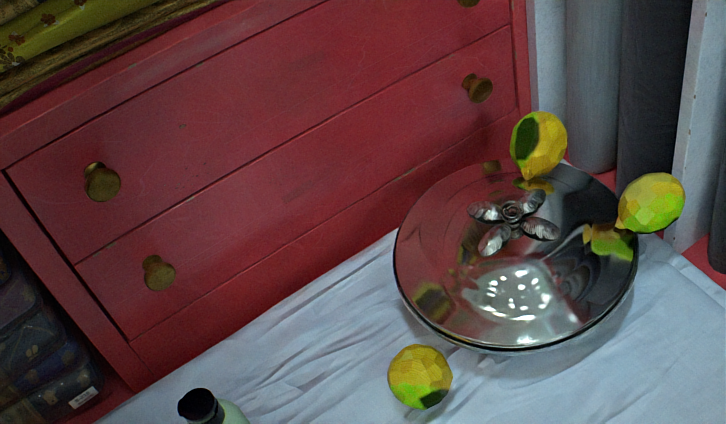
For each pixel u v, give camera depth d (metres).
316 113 0.822
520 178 0.859
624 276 0.814
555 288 0.783
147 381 0.860
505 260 0.784
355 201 0.942
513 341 0.763
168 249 0.782
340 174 0.899
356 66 0.823
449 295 0.786
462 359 0.829
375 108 0.877
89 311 0.747
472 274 0.782
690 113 0.814
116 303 0.770
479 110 1.003
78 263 0.711
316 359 0.824
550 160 0.850
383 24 0.815
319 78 0.797
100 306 0.764
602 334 0.854
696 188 0.927
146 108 0.674
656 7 0.793
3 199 0.613
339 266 0.903
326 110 0.829
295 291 0.959
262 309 0.935
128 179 0.701
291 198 0.866
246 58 0.721
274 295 0.936
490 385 0.813
